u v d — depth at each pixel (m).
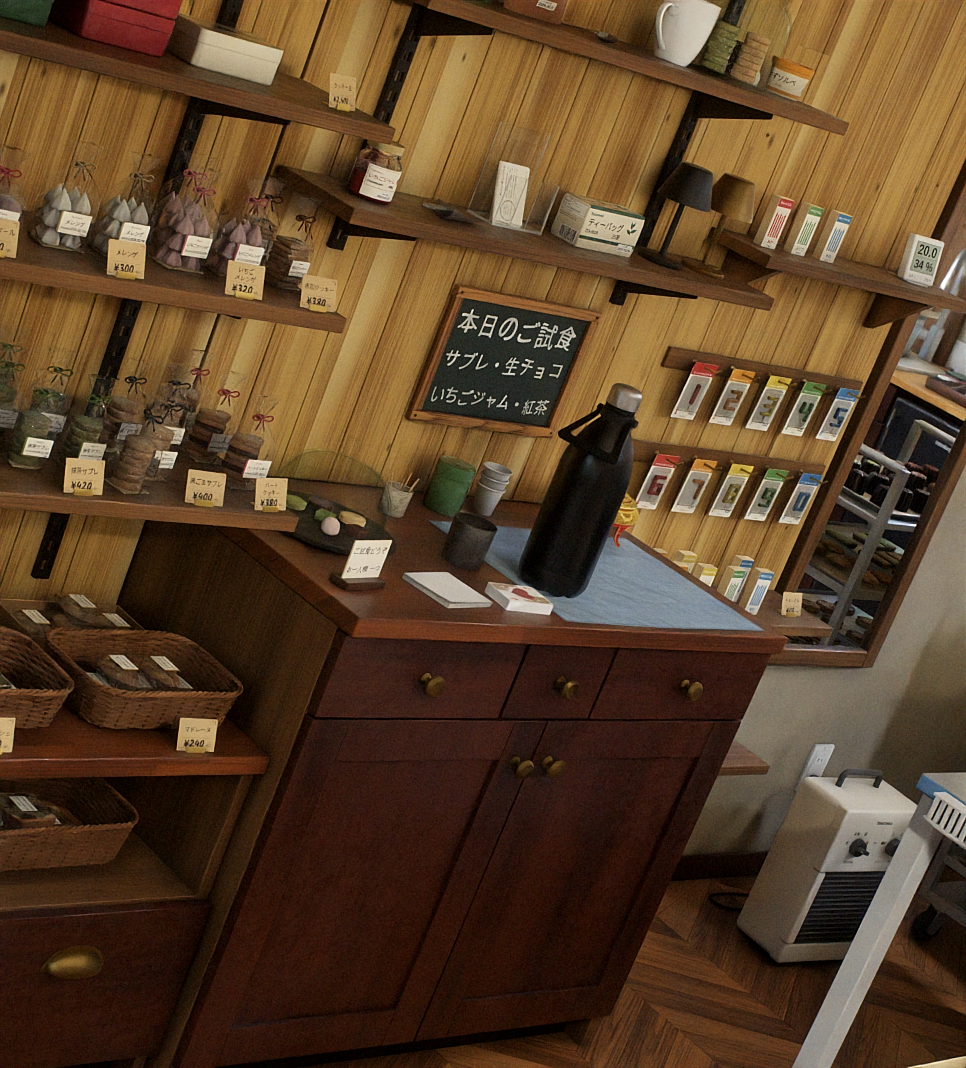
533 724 3.485
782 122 3.951
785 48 3.869
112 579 3.480
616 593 3.657
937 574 4.979
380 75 3.348
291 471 3.607
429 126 3.452
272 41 3.200
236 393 3.461
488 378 3.776
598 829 3.736
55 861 3.202
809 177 4.064
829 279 3.991
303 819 3.256
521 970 3.787
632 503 3.865
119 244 2.888
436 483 3.718
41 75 2.997
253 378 3.468
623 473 3.462
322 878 3.356
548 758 3.543
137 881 3.264
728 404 4.151
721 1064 4.162
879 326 4.398
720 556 4.425
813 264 3.967
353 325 3.544
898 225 4.288
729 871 4.999
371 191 3.263
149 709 3.127
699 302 4.036
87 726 3.095
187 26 2.964
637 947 3.961
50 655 3.149
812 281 4.206
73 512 2.944
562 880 3.740
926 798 3.355
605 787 3.693
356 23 3.277
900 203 4.261
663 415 4.120
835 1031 3.453
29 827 3.217
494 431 3.855
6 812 3.207
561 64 3.560
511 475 3.933
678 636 3.585
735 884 4.985
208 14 3.114
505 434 3.875
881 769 5.218
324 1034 3.522
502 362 3.779
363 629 3.126
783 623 4.379
